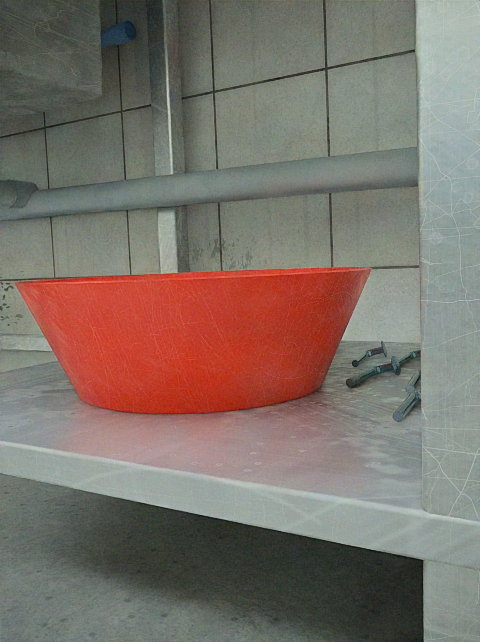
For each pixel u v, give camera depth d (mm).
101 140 1136
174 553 668
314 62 914
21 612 561
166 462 373
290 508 321
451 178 265
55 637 521
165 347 460
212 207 1029
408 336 885
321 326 503
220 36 989
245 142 986
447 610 285
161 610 557
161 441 419
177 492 358
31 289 492
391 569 613
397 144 865
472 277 265
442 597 286
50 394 593
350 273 499
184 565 640
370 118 881
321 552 656
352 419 456
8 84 832
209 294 440
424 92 267
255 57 962
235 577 611
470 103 258
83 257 1187
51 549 688
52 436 442
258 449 392
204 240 1044
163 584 603
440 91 264
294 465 358
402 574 603
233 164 1001
